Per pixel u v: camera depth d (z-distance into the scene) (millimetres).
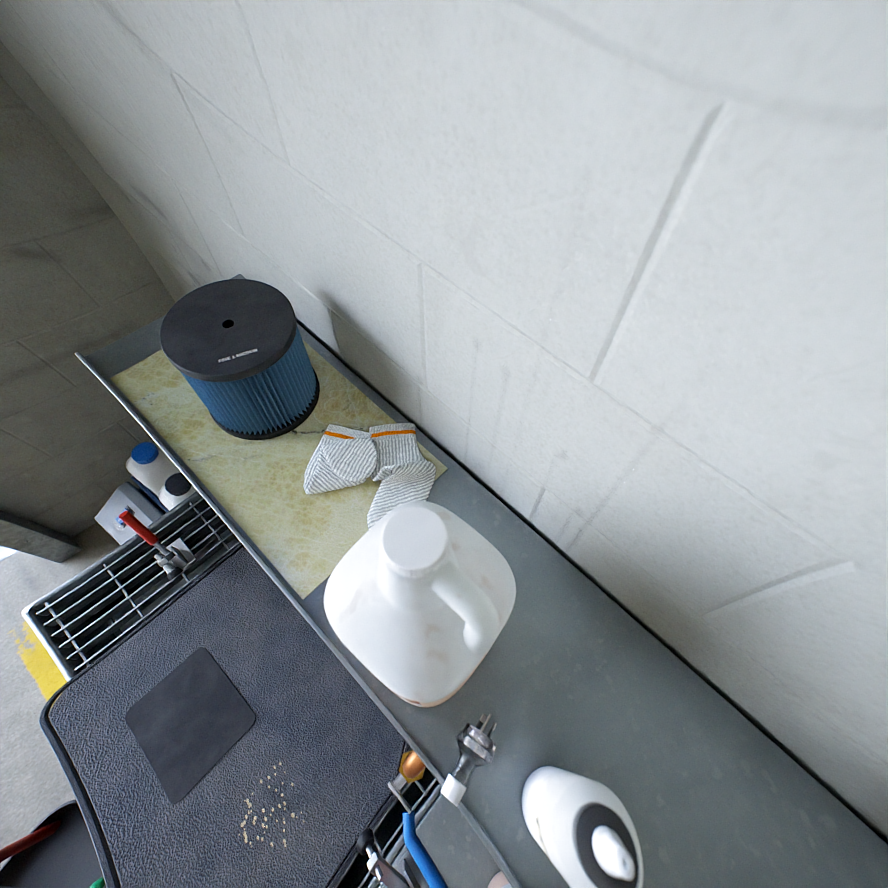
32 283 1397
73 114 1026
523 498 648
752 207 246
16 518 1784
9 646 1842
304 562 642
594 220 309
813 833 534
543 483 581
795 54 215
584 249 329
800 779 550
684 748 553
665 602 551
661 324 323
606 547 569
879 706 422
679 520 439
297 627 1033
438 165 378
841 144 219
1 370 1483
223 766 920
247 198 682
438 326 527
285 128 502
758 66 221
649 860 513
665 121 250
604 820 369
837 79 212
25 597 1915
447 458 722
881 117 211
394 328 607
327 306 724
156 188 965
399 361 659
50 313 1460
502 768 539
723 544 417
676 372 338
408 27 327
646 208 281
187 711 959
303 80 435
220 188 730
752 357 292
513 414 530
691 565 470
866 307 243
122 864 878
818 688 457
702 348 312
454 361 550
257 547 653
